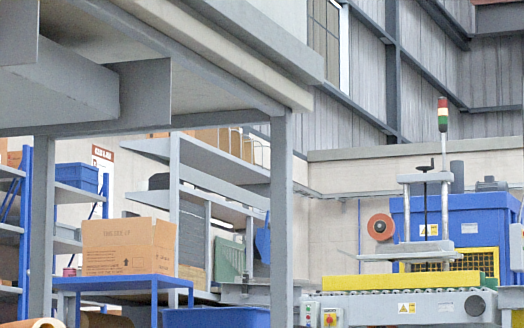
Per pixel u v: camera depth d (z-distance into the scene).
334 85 19.384
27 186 9.999
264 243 9.009
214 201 8.450
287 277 3.029
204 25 2.600
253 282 8.430
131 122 2.580
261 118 3.111
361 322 7.920
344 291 8.529
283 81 2.990
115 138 12.535
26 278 9.952
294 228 16.865
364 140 20.611
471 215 10.539
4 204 10.035
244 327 3.249
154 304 7.269
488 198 10.494
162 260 7.540
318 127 18.602
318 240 17.277
